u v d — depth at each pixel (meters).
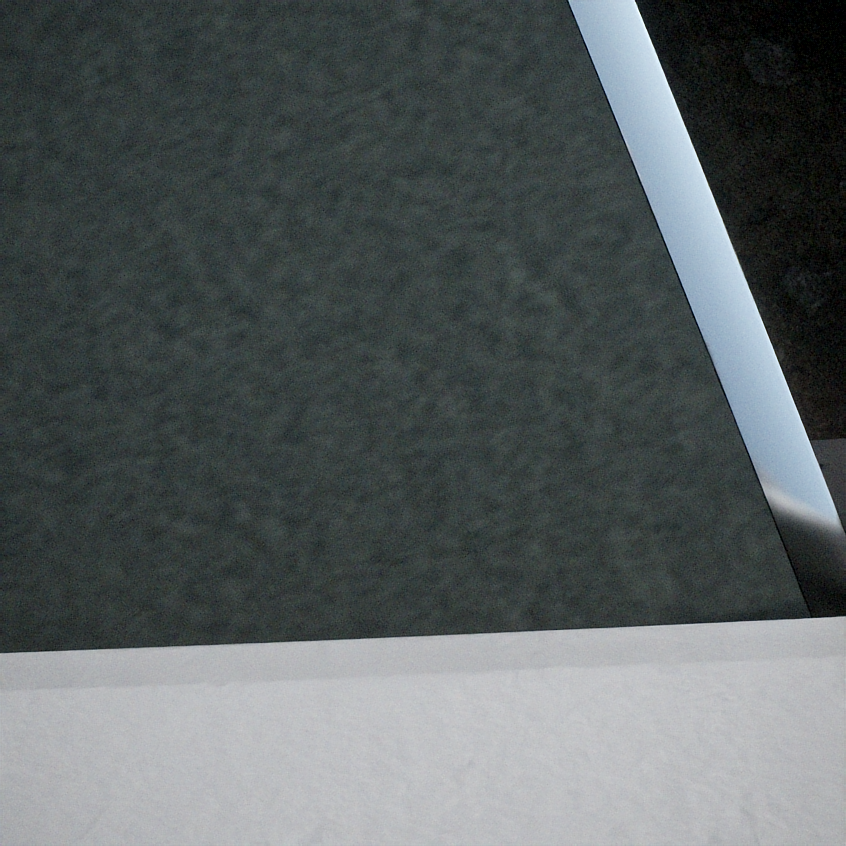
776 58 1.135
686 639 0.056
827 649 0.054
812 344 1.097
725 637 0.056
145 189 0.080
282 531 0.081
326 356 0.080
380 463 0.080
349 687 0.053
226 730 0.050
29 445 0.081
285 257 0.080
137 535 0.081
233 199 0.080
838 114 1.119
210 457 0.080
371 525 0.081
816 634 0.056
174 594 0.081
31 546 0.081
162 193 0.080
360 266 0.080
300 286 0.080
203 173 0.079
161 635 0.081
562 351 0.080
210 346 0.080
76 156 0.080
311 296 0.080
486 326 0.080
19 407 0.081
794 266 1.109
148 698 0.053
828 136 1.117
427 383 0.080
